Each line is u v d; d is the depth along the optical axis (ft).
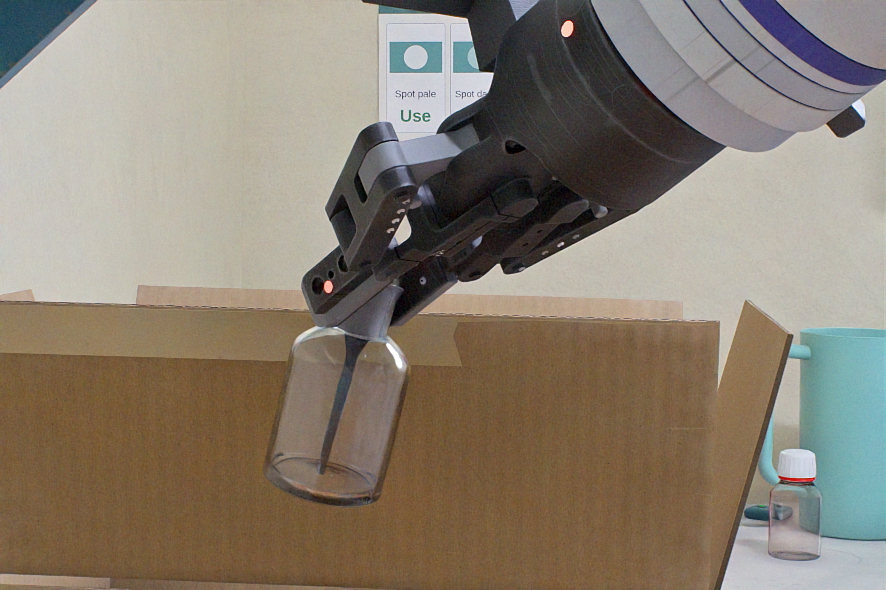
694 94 1.825
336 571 2.673
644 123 1.898
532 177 2.069
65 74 4.303
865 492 6.214
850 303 6.918
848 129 1.954
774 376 2.636
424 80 6.940
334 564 2.670
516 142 1.977
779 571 5.710
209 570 2.689
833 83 1.802
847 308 6.919
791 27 1.744
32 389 2.651
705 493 2.598
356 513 2.650
